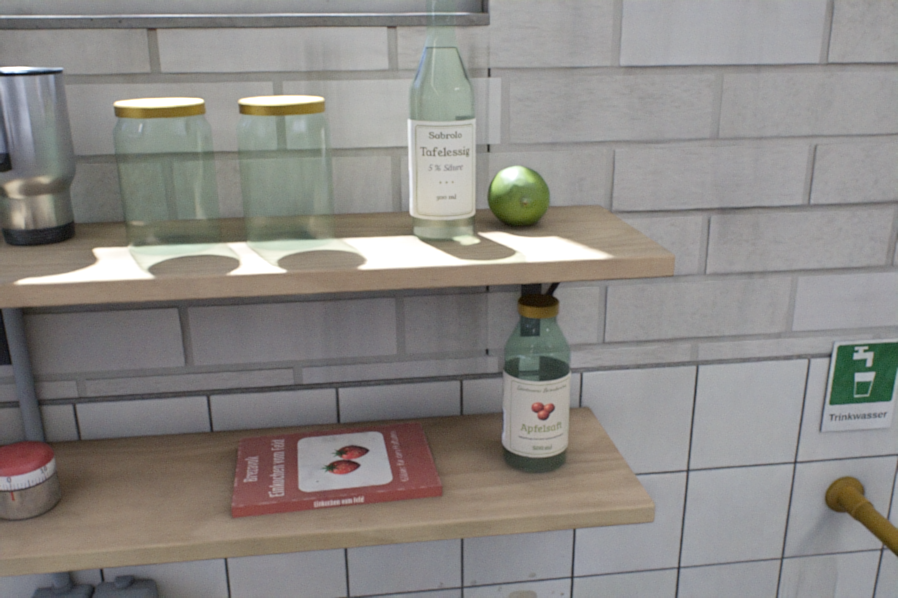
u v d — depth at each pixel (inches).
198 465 35.92
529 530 32.27
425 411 40.20
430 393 39.94
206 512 32.41
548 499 33.08
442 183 30.68
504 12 35.28
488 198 33.47
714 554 45.11
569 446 37.26
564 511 32.28
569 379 34.49
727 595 46.10
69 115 34.28
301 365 39.16
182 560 30.71
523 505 32.68
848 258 41.01
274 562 41.75
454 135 30.23
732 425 42.72
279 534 30.97
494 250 30.21
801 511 44.97
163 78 34.44
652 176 38.32
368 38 34.91
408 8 36.34
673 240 39.55
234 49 34.37
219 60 34.43
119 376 38.18
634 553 44.40
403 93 35.77
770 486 44.19
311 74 35.15
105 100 34.28
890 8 37.39
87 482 34.64
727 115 37.99
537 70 36.32
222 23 33.92
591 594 44.88
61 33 33.32
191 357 38.35
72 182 35.16
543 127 37.07
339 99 35.51
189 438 38.31
